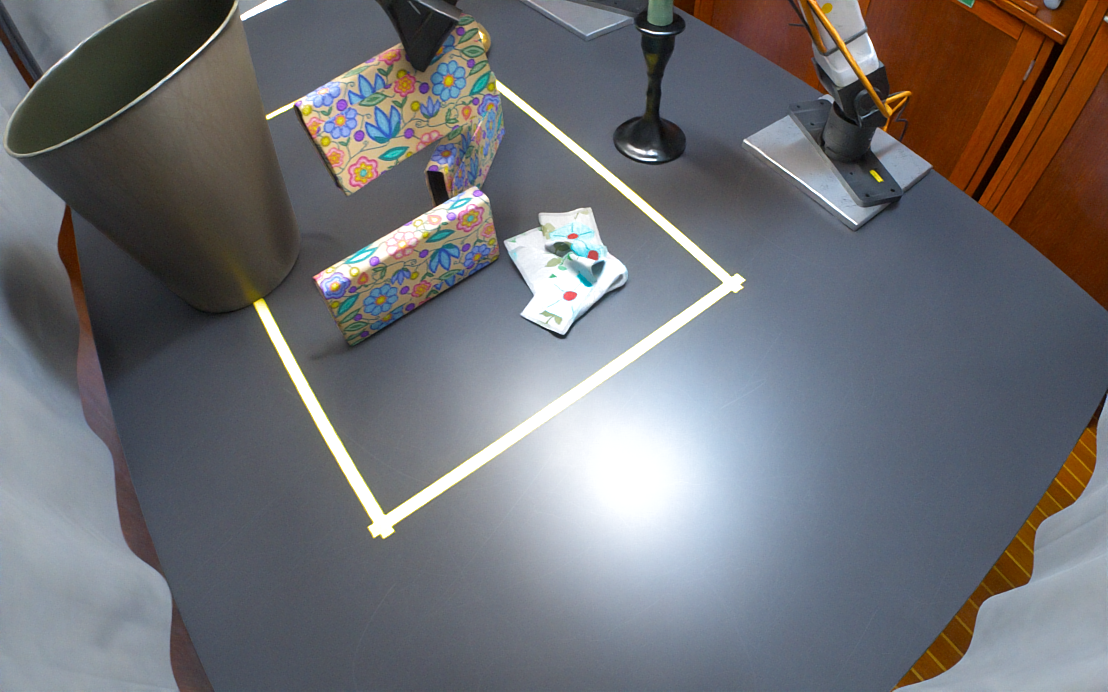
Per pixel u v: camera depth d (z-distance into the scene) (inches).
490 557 20.28
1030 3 38.12
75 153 16.21
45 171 16.43
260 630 18.76
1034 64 41.22
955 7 44.64
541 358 24.58
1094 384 22.81
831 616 18.65
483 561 20.21
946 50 47.80
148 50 22.09
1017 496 20.39
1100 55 35.87
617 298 26.08
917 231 27.88
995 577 48.77
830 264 26.83
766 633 18.51
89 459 20.42
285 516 21.10
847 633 18.29
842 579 19.32
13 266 21.45
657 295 26.11
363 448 22.59
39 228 27.82
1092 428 56.22
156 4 21.06
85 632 14.16
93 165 16.93
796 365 24.04
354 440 22.78
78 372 29.52
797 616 18.74
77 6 33.20
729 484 21.46
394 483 21.81
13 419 16.30
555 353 24.69
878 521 20.36
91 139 16.20
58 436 18.82
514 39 37.63
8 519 12.64
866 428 22.39
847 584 19.21
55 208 30.07
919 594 18.78
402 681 17.97
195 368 24.70
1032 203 48.30
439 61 21.86
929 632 18.01
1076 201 44.25
